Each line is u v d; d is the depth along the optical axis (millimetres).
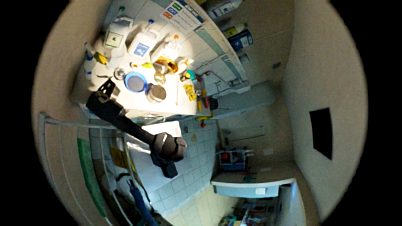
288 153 1801
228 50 942
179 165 727
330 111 334
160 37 652
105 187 459
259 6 375
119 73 463
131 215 478
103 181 490
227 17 539
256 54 1015
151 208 856
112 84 261
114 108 198
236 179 1955
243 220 1673
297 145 1431
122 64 530
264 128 2393
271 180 1344
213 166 2503
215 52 964
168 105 820
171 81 924
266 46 851
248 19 534
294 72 1013
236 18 542
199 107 1151
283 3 244
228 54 1009
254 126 2587
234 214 2626
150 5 338
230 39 683
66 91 152
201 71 1302
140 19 419
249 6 401
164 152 304
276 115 2212
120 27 329
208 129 2825
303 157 1020
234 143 2898
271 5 323
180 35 683
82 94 272
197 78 1355
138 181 534
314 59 407
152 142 285
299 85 985
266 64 1232
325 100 406
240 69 1349
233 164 2332
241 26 505
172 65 746
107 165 718
